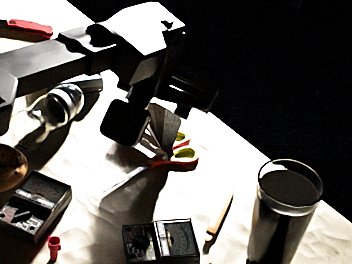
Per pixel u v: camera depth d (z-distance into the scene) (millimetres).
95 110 1169
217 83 836
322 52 2969
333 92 2739
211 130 1168
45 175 989
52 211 944
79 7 2998
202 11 3112
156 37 690
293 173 916
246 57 2858
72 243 937
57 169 1045
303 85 2750
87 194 1012
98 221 974
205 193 1047
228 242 976
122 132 775
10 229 921
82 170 1050
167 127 1045
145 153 1100
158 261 904
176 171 1076
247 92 2662
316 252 982
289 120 2556
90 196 1010
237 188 1065
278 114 2576
